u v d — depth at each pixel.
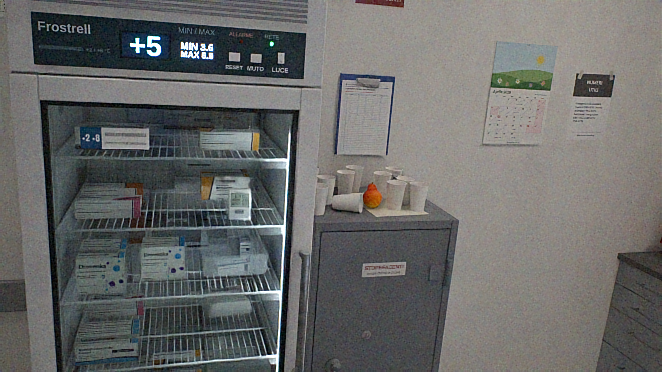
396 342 1.936
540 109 2.367
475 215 2.425
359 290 1.838
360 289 1.838
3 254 1.928
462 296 2.522
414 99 2.199
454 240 1.889
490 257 2.507
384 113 2.165
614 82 2.440
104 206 1.442
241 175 1.711
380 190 2.045
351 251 1.791
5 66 1.778
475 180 2.377
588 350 2.833
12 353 2.028
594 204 2.591
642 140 2.569
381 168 2.240
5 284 1.936
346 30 2.051
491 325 2.614
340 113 2.115
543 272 2.615
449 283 1.902
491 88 2.276
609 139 2.515
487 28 2.205
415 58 2.155
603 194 2.590
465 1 2.149
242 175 1.711
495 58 2.246
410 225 1.826
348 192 2.032
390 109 2.169
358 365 1.917
